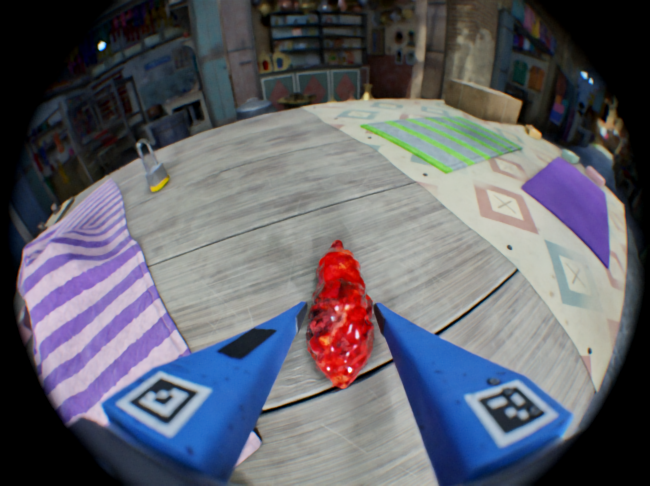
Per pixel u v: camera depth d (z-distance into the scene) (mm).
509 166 318
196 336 141
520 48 2748
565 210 221
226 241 211
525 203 237
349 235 209
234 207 250
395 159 316
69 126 1689
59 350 89
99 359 109
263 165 322
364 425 100
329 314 123
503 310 141
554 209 222
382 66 3484
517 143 429
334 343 115
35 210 1000
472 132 431
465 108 599
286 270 183
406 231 209
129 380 104
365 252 193
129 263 188
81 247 175
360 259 188
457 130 430
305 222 224
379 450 87
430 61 2428
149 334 136
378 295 163
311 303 161
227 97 2029
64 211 320
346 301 128
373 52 3437
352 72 2572
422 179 274
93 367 101
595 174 318
